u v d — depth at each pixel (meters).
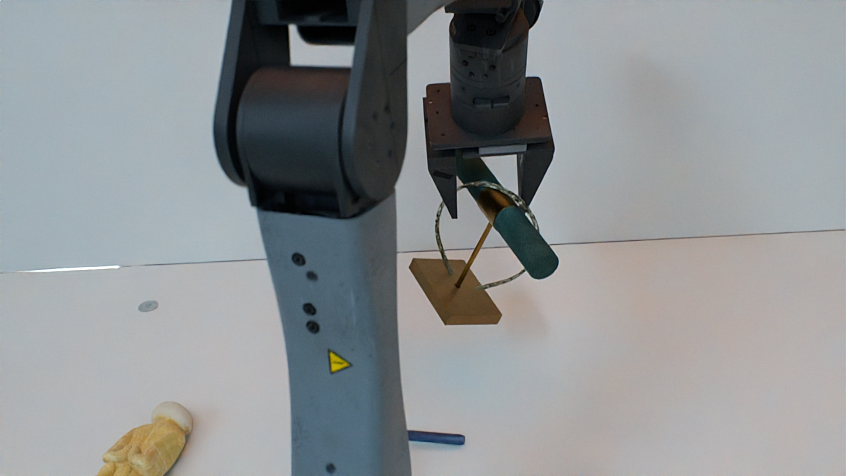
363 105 0.404
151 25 1.011
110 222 1.135
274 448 0.814
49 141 1.086
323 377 0.480
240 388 0.902
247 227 1.130
